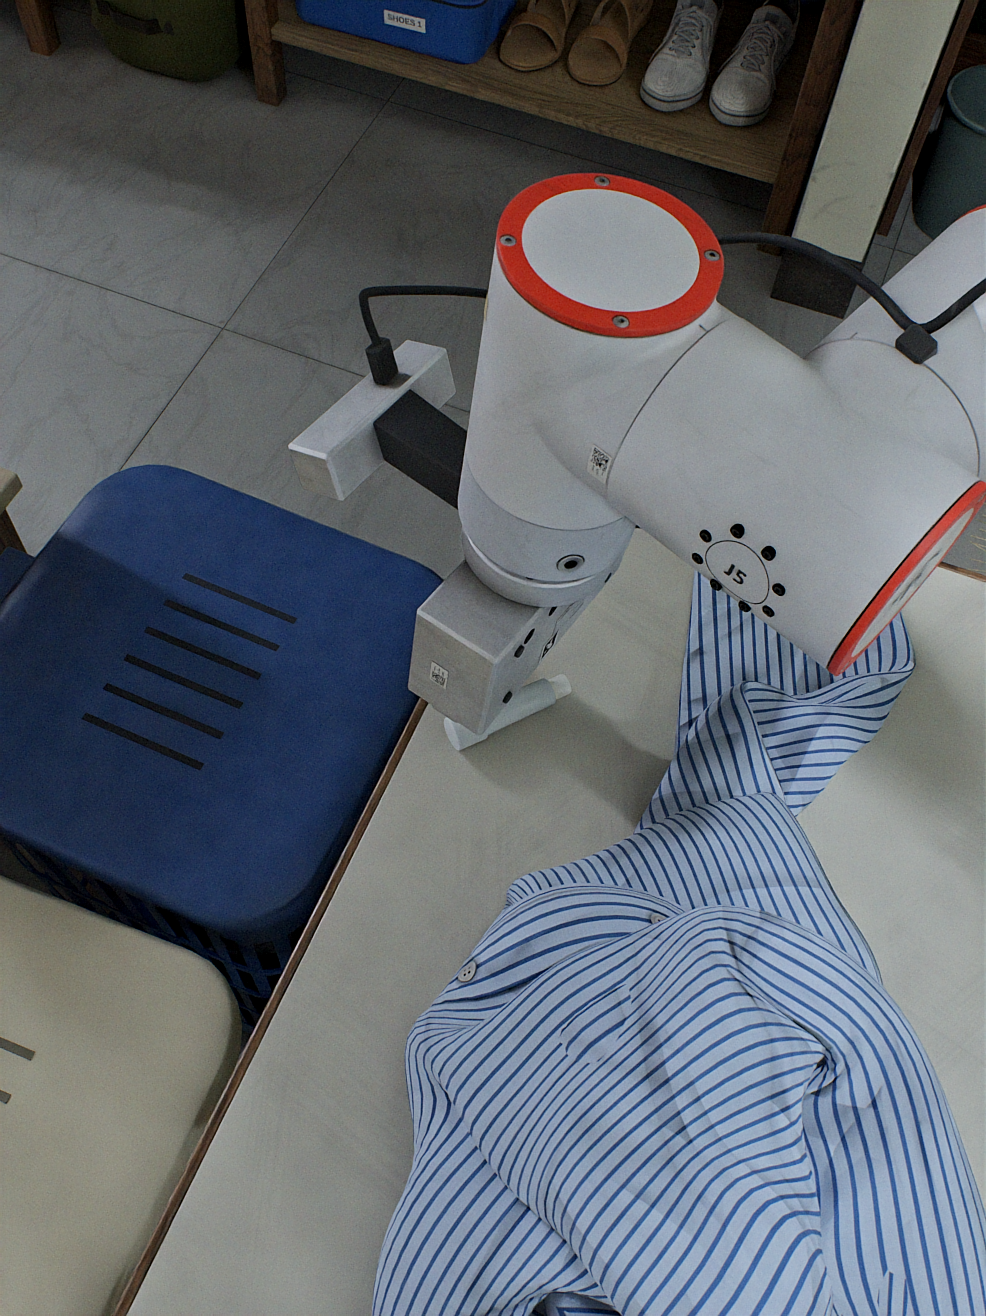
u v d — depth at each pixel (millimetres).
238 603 951
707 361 401
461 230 1952
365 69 2154
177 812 859
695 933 460
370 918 596
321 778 875
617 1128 422
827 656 403
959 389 407
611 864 578
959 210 1916
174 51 2030
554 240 414
